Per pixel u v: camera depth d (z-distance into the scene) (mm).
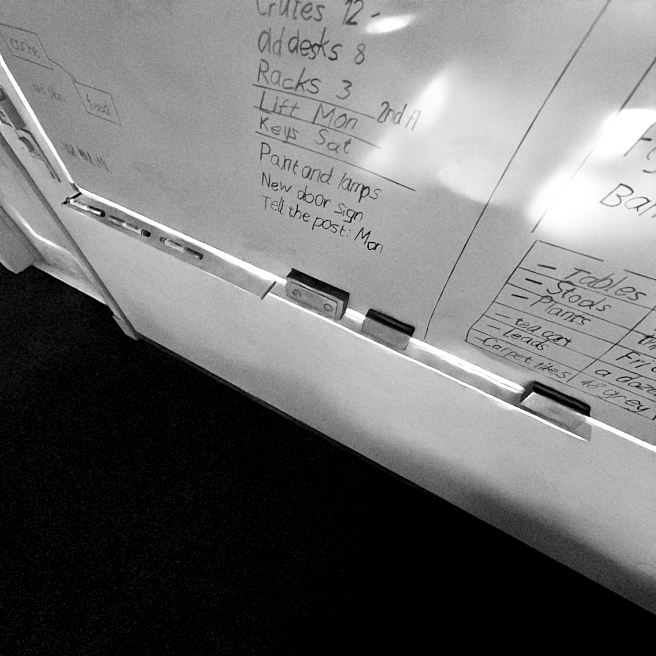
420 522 1557
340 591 1404
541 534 1332
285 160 621
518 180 467
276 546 1477
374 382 1092
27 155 1091
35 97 829
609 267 493
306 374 1290
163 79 620
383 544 1503
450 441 1136
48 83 771
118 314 1799
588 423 771
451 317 707
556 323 600
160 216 946
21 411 1729
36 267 2241
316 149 577
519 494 1177
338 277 782
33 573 1380
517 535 1457
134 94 677
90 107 763
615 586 1357
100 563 1410
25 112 928
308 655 1293
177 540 1468
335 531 1519
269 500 1572
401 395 1071
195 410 1781
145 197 915
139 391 1821
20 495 1527
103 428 1706
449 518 1573
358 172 571
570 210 464
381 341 819
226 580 1403
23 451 1627
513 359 710
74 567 1398
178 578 1398
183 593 1372
